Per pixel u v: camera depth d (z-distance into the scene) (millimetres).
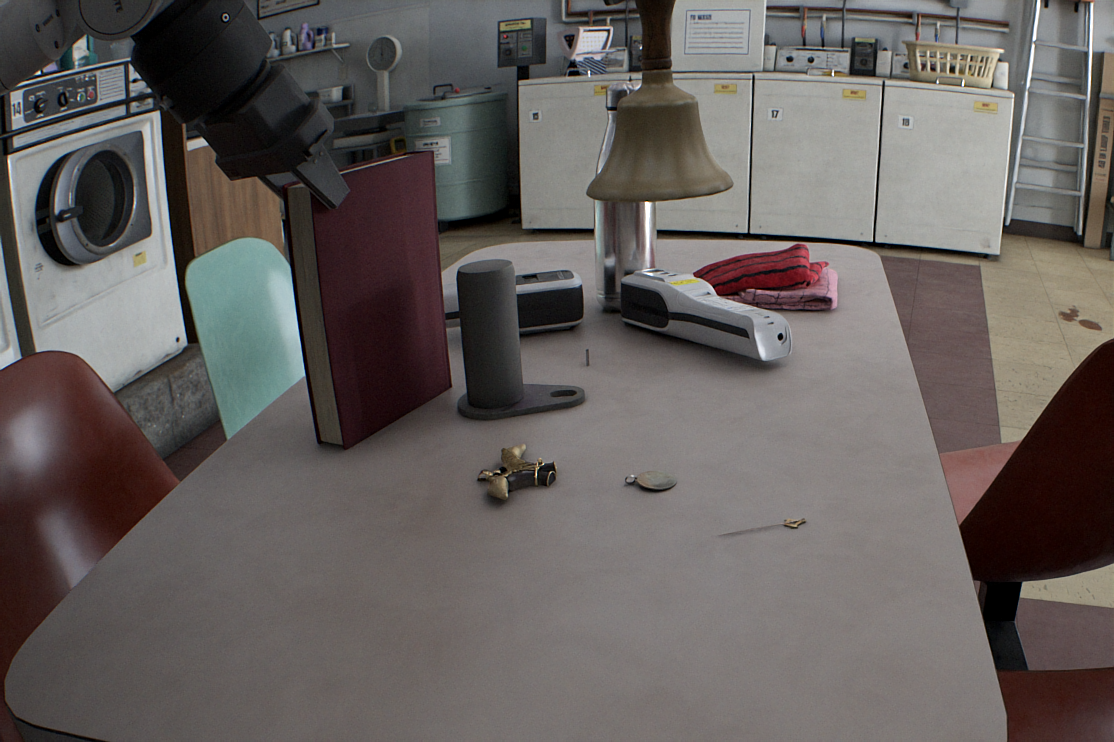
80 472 799
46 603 746
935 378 2972
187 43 408
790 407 770
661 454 683
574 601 515
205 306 1065
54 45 369
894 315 1021
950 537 595
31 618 719
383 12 4953
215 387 1062
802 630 501
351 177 598
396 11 4951
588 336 922
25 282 1706
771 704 448
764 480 652
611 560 554
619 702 443
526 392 768
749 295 1005
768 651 484
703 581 538
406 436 702
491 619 495
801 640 494
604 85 4350
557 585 528
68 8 374
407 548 555
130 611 474
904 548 580
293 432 708
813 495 636
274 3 4920
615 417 740
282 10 4950
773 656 481
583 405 761
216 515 582
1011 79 4812
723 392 794
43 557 746
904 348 919
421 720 420
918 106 4218
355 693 432
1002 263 4555
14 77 355
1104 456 925
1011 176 5048
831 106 4281
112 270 2066
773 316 843
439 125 4627
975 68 4200
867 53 4672
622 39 4974
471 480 638
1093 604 1871
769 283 1020
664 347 894
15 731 652
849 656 483
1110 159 4926
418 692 438
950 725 439
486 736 415
